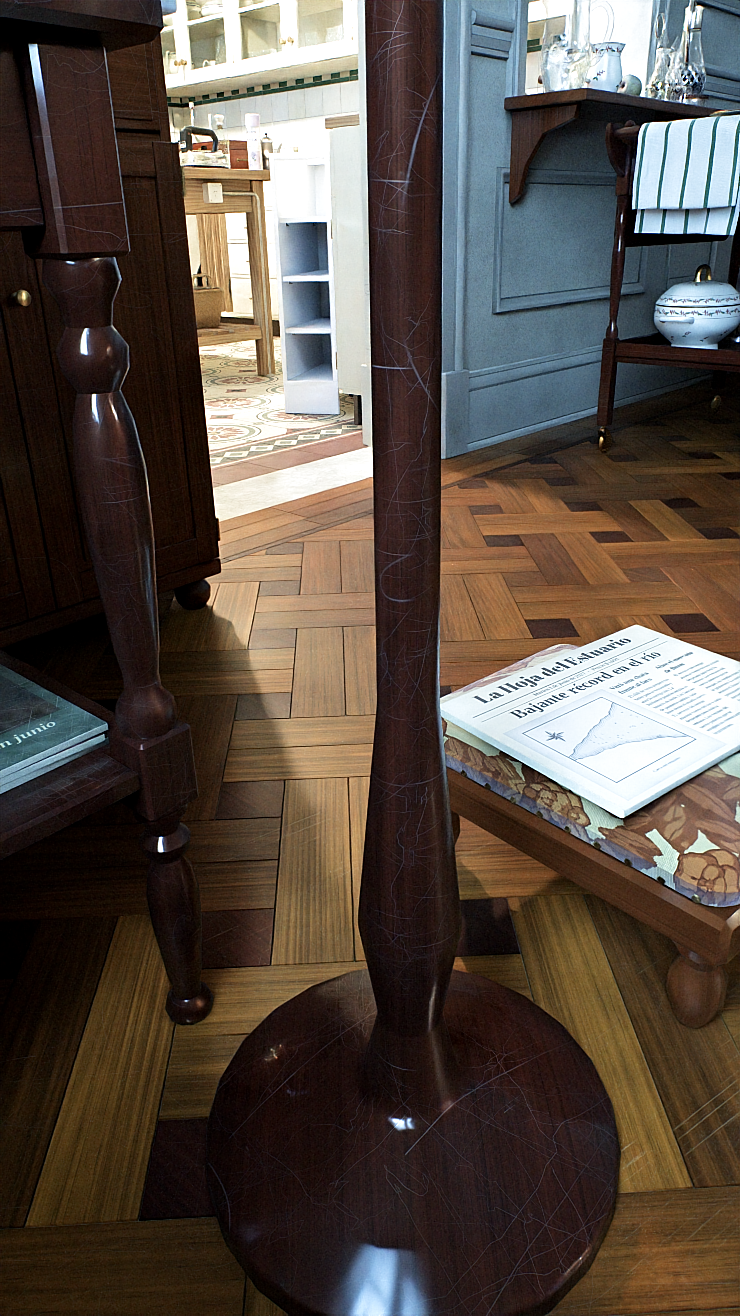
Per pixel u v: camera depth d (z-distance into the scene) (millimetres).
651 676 875
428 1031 603
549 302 2775
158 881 701
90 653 1443
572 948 836
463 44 2192
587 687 857
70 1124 682
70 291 515
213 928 870
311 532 1989
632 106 2387
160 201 1301
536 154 2557
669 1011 767
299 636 1485
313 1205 584
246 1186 607
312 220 2978
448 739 854
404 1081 609
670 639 951
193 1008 760
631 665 897
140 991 800
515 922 869
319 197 3344
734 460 2494
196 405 1443
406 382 424
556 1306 561
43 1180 642
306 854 969
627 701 830
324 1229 572
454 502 2178
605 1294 566
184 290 1370
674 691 845
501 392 2714
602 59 2397
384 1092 618
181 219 1334
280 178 2980
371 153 392
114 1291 574
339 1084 645
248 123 3692
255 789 1084
